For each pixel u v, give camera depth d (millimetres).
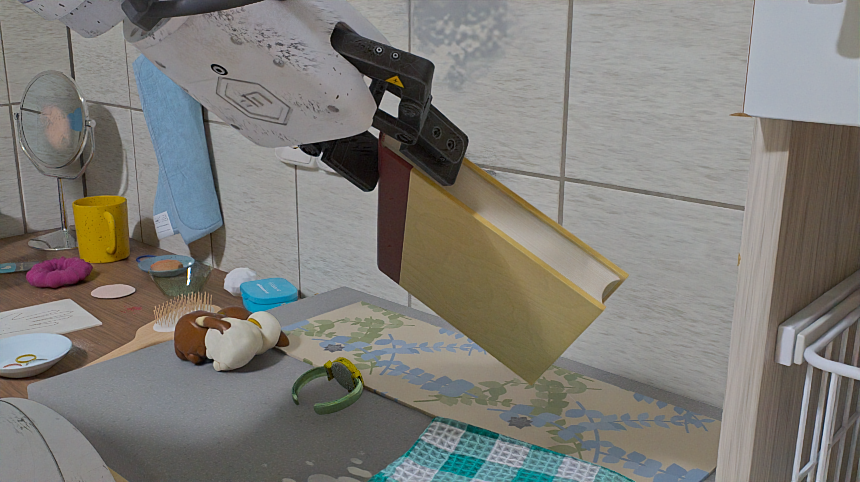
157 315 985
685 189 735
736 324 378
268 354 846
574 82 788
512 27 823
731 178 705
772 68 328
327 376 769
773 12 324
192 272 1231
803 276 392
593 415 718
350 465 644
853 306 421
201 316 809
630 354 806
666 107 732
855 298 422
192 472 632
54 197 1461
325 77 383
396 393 756
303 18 374
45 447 477
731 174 705
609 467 637
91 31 356
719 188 714
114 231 1230
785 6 320
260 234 1171
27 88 1345
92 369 808
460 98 884
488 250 488
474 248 500
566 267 459
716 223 722
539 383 778
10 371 859
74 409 728
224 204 1216
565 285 455
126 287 1150
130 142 1361
